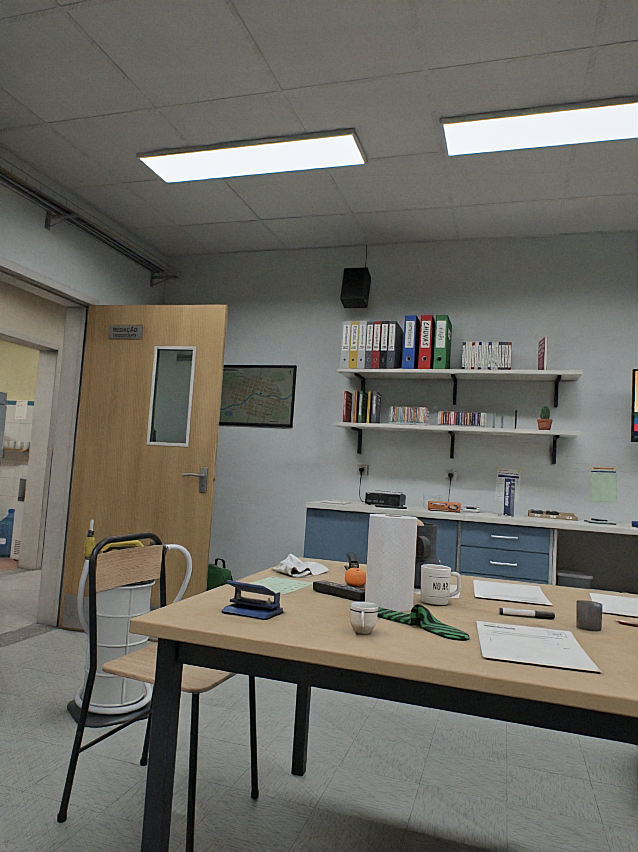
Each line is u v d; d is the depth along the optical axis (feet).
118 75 8.417
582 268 12.629
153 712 4.175
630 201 11.143
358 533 11.551
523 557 10.629
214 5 7.020
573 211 11.695
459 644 4.041
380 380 13.709
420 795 6.809
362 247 14.131
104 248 13.314
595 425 12.278
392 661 3.602
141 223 13.659
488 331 13.089
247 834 5.887
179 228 13.785
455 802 6.709
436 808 6.563
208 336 12.166
